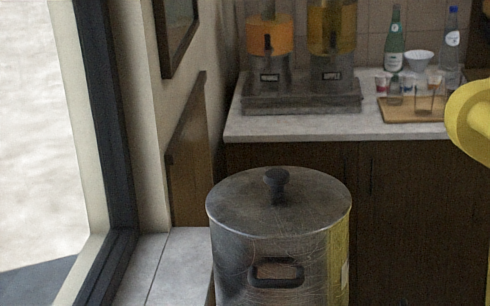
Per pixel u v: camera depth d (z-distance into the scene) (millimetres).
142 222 1723
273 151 2405
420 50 2817
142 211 1709
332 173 2423
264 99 2625
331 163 2406
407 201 2445
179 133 1794
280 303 1043
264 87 2652
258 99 2627
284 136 2364
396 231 2503
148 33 1546
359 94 2627
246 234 1001
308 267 1023
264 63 2609
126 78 1557
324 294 1059
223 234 1038
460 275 2559
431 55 2773
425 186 2413
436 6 2799
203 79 2181
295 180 1114
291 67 2673
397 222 2486
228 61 2987
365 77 2828
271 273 1021
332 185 1109
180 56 1782
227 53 2971
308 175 1139
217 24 2712
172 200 1736
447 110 1603
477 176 2380
